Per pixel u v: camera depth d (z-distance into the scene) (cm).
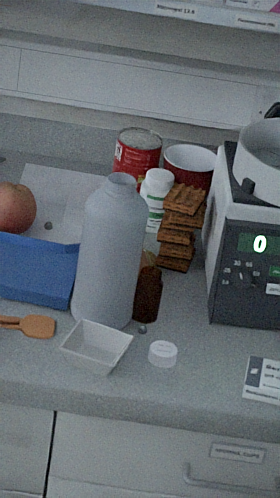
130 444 173.1
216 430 166.5
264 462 173.4
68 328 175.7
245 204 177.2
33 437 173.4
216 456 173.1
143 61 205.7
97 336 172.4
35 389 164.7
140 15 206.5
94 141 216.2
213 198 191.1
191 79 206.8
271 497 171.5
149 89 208.1
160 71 206.4
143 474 175.7
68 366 168.4
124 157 202.9
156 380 168.5
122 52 207.1
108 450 173.9
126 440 172.8
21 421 172.1
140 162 202.5
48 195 206.4
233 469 174.3
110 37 208.7
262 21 182.4
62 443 173.7
